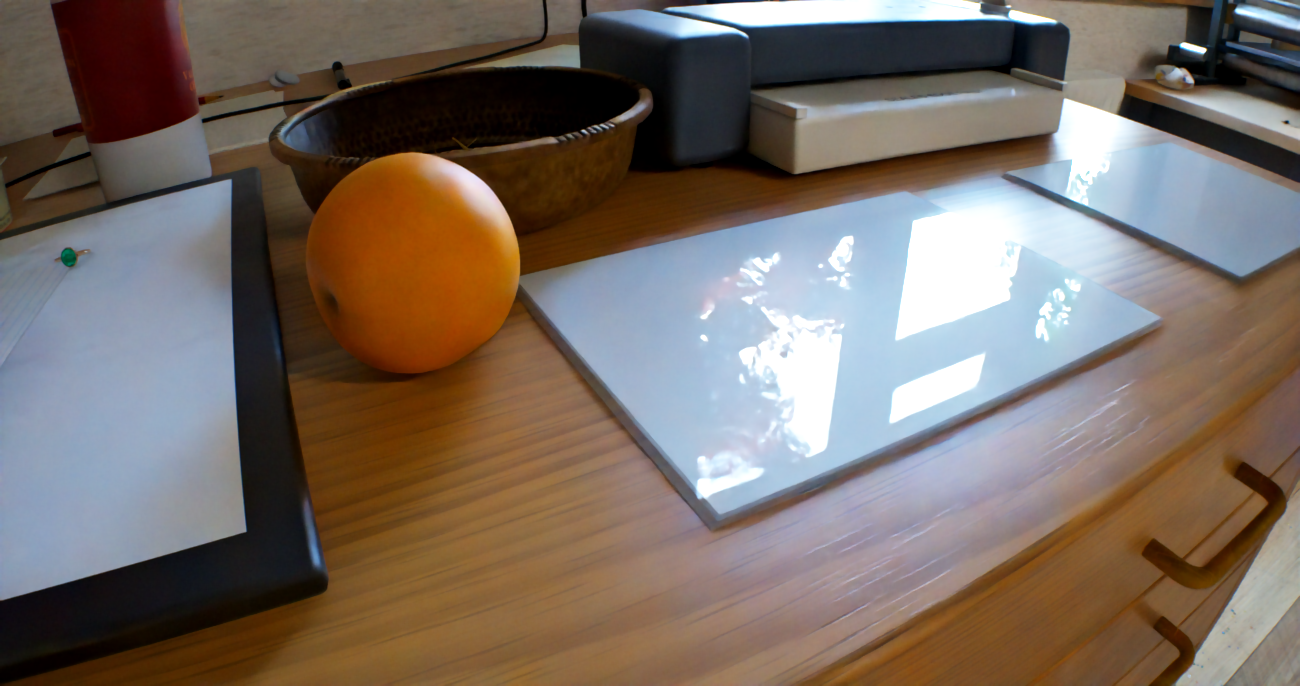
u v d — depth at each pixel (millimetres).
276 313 276
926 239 335
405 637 163
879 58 458
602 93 440
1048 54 507
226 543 170
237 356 245
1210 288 299
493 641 163
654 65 397
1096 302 281
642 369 249
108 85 379
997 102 453
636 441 222
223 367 239
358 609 170
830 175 421
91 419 214
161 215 374
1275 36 1372
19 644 139
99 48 367
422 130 469
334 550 186
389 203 215
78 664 150
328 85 712
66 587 155
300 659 157
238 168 483
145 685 147
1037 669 295
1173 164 450
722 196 393
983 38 490
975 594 169
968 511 192
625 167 381
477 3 868
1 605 148
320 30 801
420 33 855
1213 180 425
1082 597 277
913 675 170
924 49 471
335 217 217
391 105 454
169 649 156
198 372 237
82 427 210
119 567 161
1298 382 256
